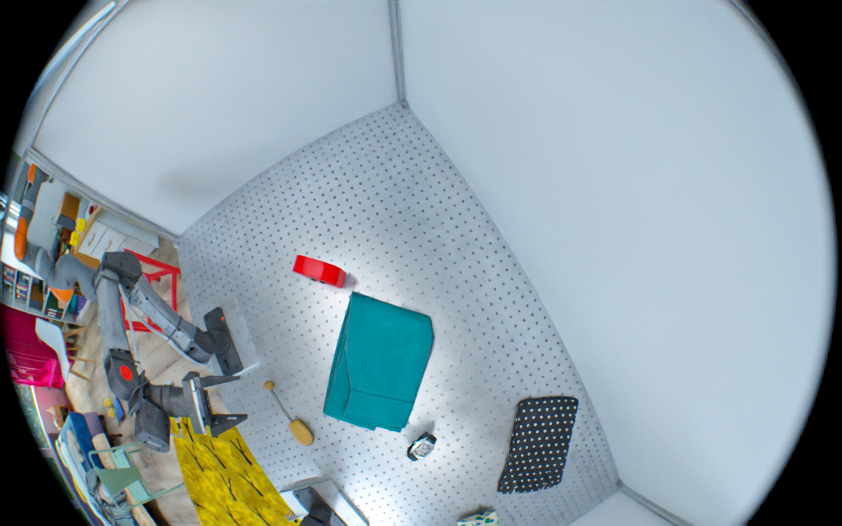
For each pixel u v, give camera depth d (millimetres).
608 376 483
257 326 669
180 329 473
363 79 658
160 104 343
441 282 695
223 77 411
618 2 119
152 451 1169
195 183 616
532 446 583
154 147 418
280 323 671
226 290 691
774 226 77
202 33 279
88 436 731
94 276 279
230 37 333
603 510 472
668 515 245
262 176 766
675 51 106
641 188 246
